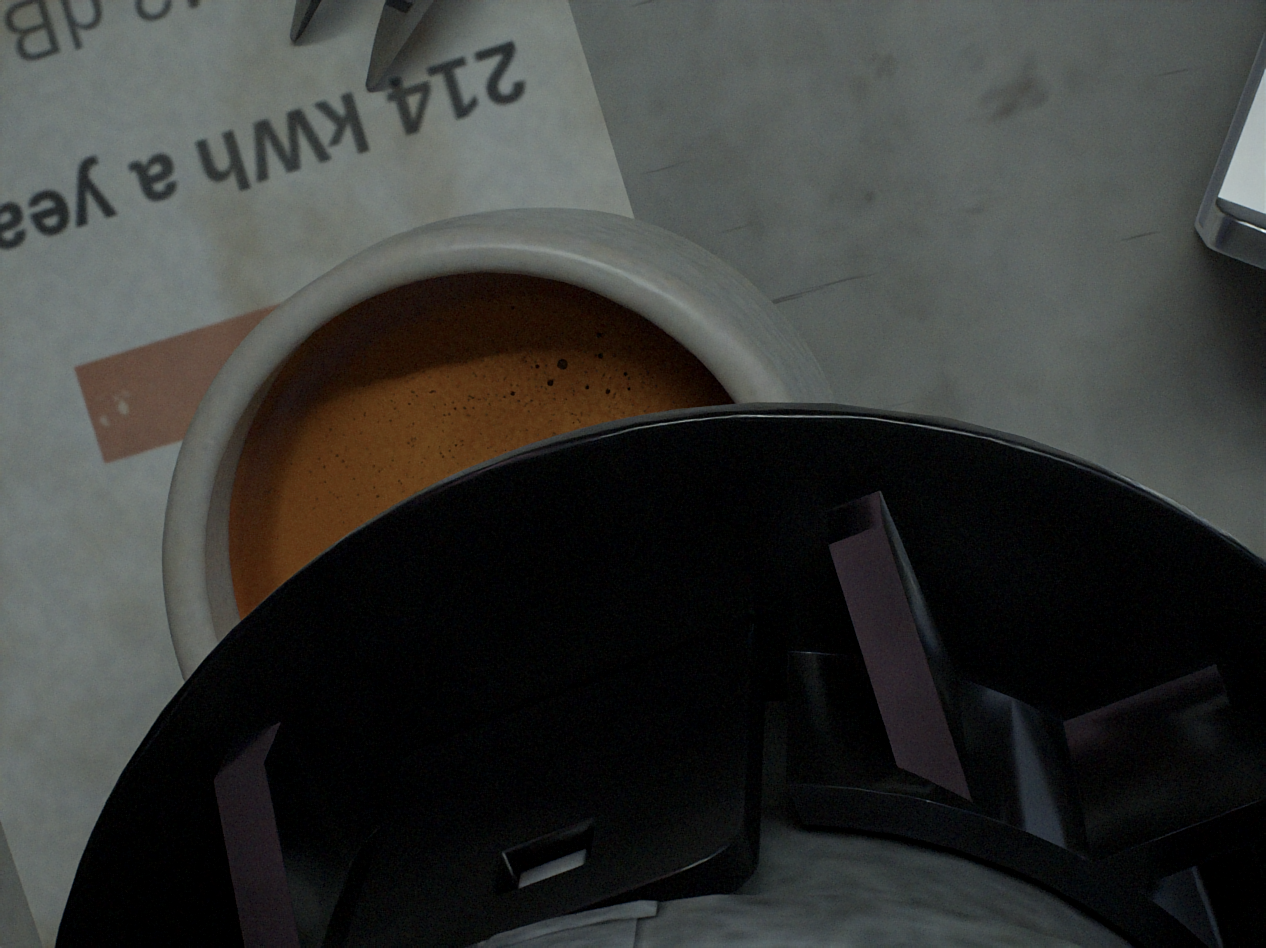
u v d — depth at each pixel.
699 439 0.108
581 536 0.109
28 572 0.343
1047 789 0.102
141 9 0.333
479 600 0.110
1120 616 0.108
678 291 0.272
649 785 0.098
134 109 0.335
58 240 0.338
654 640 0.110
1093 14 0.321
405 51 0.330
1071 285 0.325
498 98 0.330
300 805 0.110
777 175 0.328
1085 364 0.326
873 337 0.329
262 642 0.111
